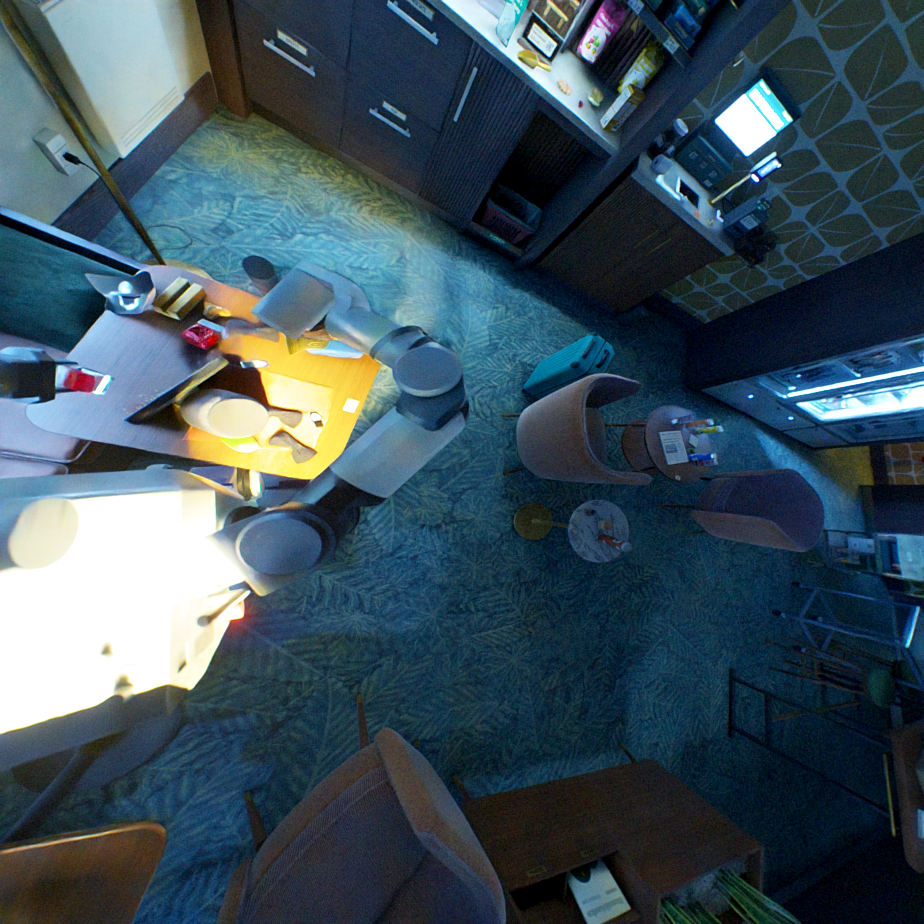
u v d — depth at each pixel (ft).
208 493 1.141
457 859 2.876
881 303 6.930
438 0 3.949
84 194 4.060
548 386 6.549
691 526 9.102
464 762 5.311
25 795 3.348
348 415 3.115
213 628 1.312
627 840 4.495
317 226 5.816
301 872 3.112
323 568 4.907
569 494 7.324
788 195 6.570
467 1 4.148
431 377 1.155
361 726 4.306
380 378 5.836
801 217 6.936
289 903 3.030
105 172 3.023
